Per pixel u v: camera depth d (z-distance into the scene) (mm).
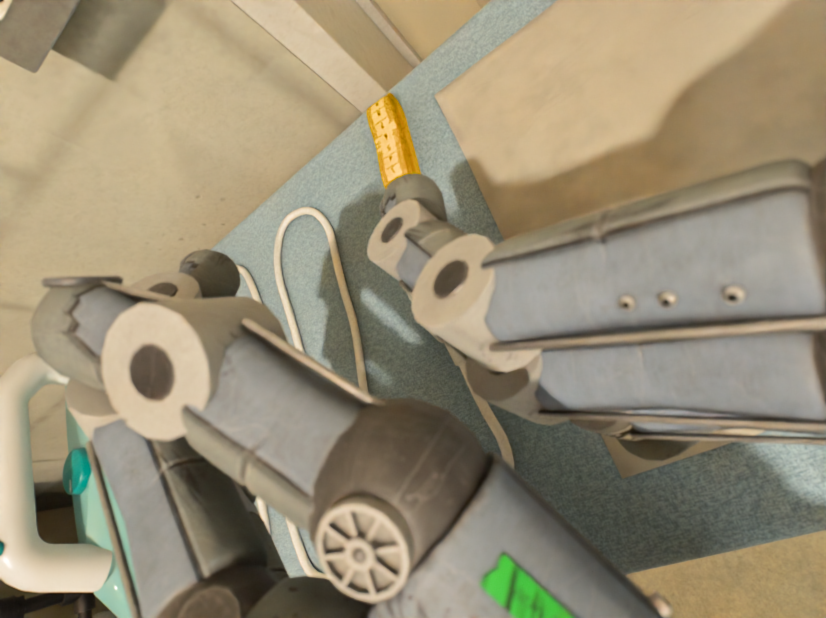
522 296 93
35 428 806
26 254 440
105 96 330
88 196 403
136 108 346
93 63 308
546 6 289
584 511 227
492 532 74
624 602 75
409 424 83
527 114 279
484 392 133
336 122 417
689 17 227
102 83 321
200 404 89
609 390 112
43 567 347
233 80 350
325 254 363
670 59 234
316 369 95
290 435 87
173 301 97
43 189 382
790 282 62
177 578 91
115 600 383
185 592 89
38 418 774
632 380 107
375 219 339
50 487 1155
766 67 215
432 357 291
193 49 321
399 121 324
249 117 384
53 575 351
